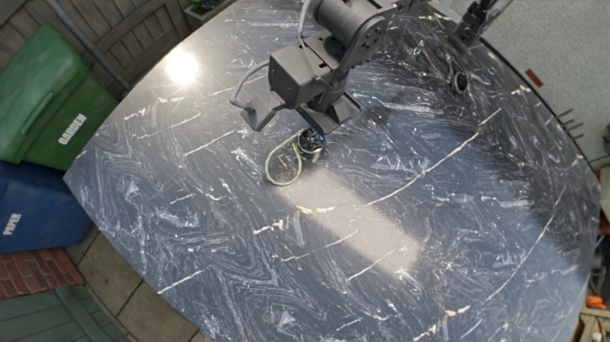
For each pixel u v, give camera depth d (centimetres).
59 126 63.0
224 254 45.5
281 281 45.1
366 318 44.2
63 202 84.6
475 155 55.6
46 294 75.4
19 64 48.4
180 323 111.9
